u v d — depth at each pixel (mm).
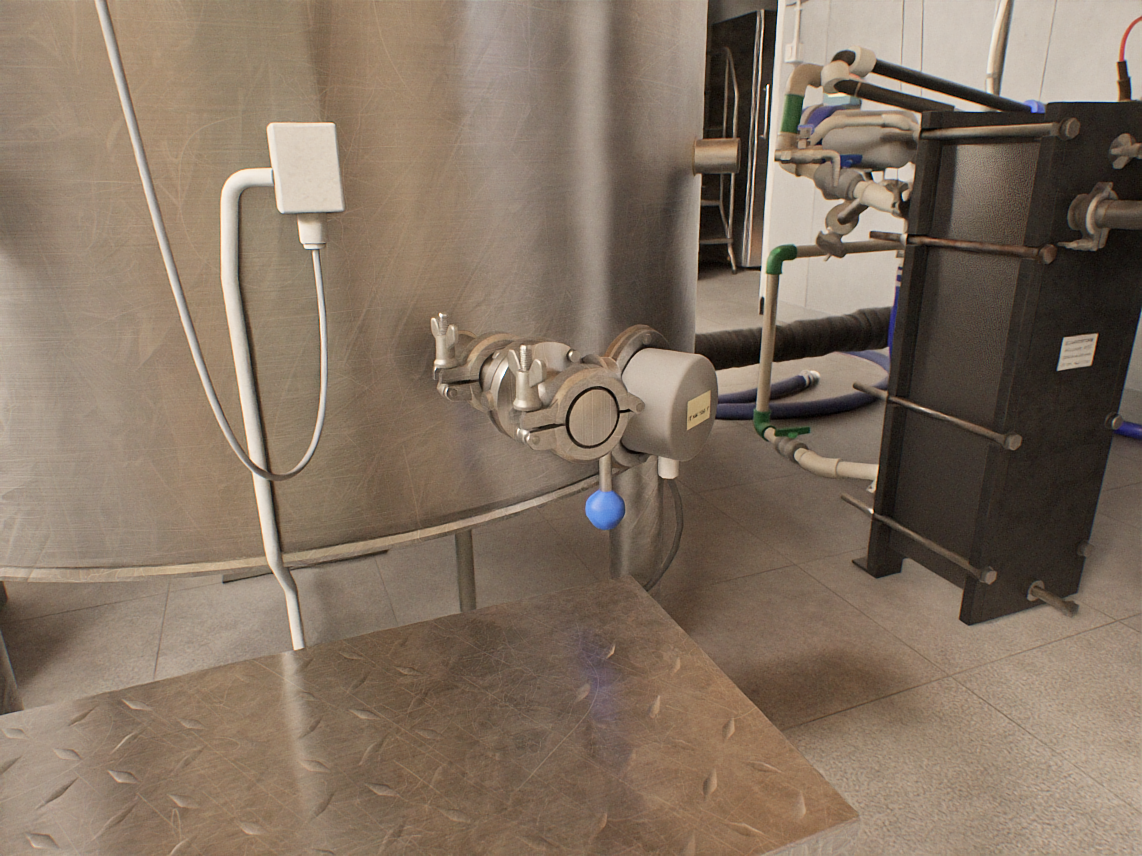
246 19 535
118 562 641
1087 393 1273
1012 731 1138
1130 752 1095
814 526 1776
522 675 561
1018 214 1187
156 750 495
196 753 490
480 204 646
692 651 586
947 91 1643
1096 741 1116
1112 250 1193
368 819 440
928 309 1372
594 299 756
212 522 639
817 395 2747
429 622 628
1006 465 1251
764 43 5196
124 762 485
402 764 480
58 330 577
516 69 634
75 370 587
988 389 1278
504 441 723
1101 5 2347
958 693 1220
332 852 419
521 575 1586
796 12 3548
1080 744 1111
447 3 588
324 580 1578
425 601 1497
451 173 625
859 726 1152
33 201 547
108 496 621
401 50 580
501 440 720
